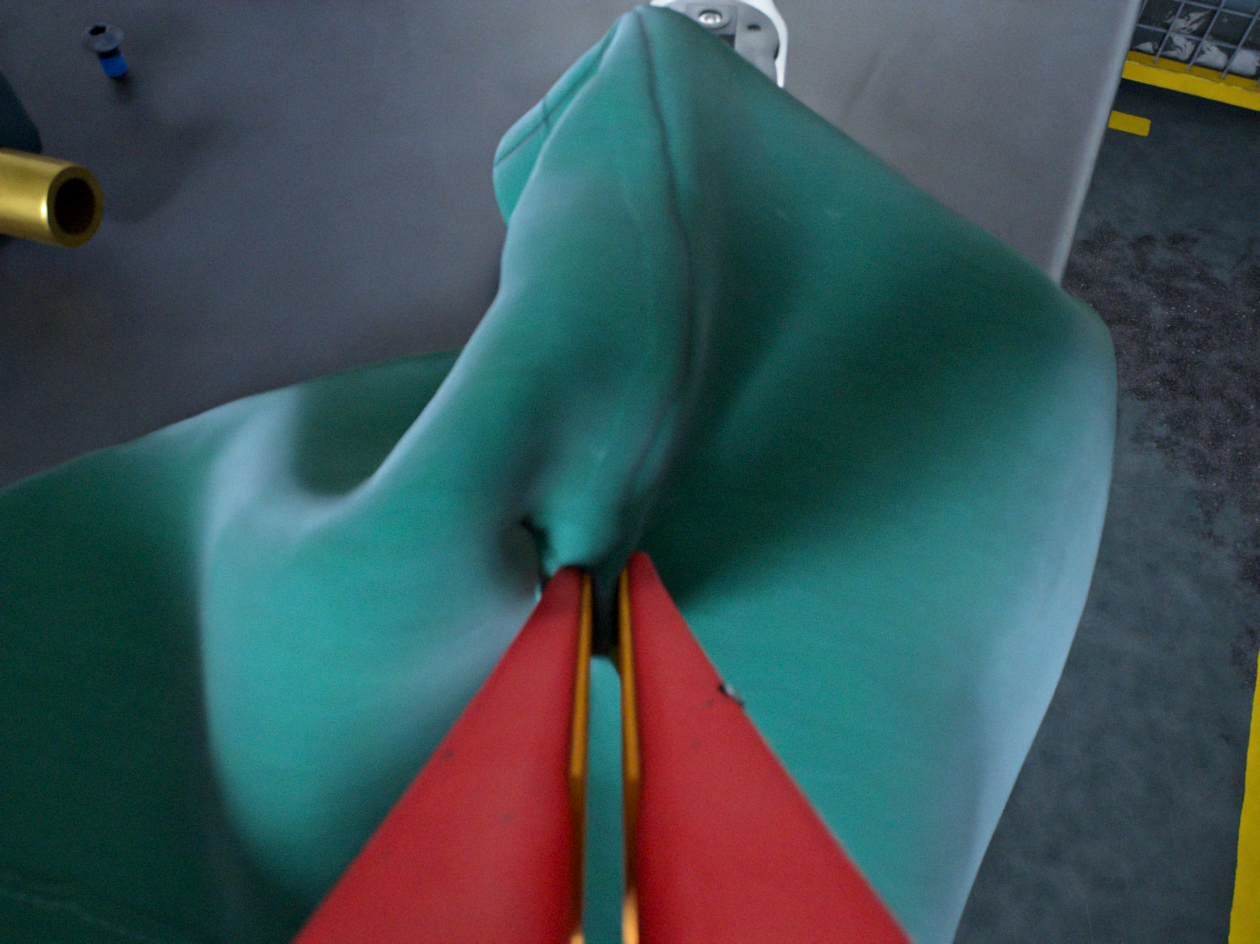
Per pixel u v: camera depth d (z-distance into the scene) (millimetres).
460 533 128
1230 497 1193
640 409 146
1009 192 242
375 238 233
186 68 269
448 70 268
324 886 136
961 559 172
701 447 169
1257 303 1364
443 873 80
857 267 183
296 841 135
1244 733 1035
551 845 86
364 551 125
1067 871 960
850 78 266
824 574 165
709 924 74
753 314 174
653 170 157
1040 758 1021
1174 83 1570
